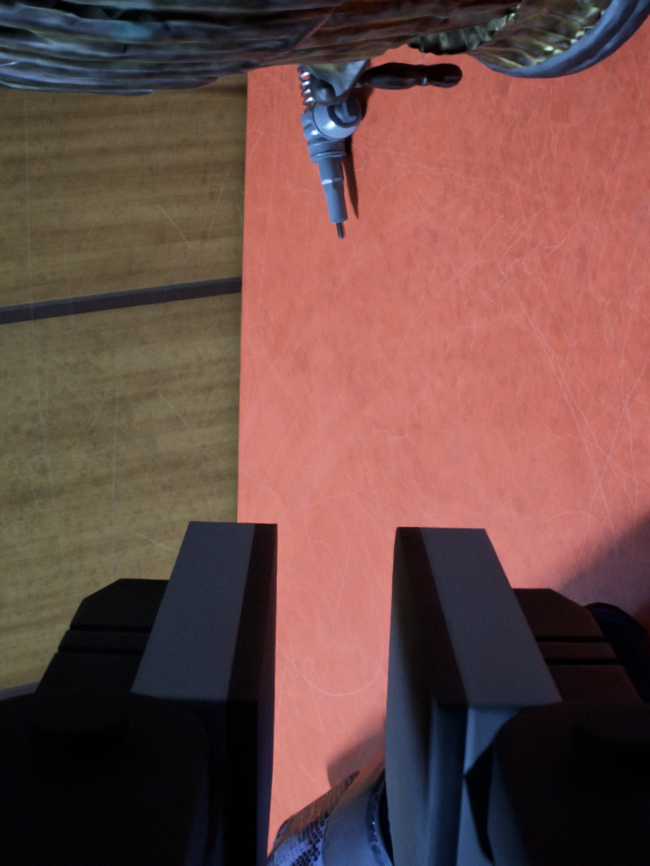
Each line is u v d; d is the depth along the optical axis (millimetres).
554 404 289
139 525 450
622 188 256
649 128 246
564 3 231
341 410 379
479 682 68
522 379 298
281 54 207
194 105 399
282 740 460
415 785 76
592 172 264
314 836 355
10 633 441
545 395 291
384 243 342
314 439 398
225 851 66
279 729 461
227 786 66
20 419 412
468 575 86
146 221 407
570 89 265
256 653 71
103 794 52
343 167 355
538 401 294
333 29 209
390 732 99
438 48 252
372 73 278
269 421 425
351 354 368
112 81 208
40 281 397
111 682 76
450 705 65
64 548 439
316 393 392
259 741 69
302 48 212
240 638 73
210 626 75
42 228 390
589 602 289
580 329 276
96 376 419
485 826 60
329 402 385
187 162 405
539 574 305
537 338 290
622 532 275
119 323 416
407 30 218
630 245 257
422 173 320
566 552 294
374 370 358
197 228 416
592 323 272
